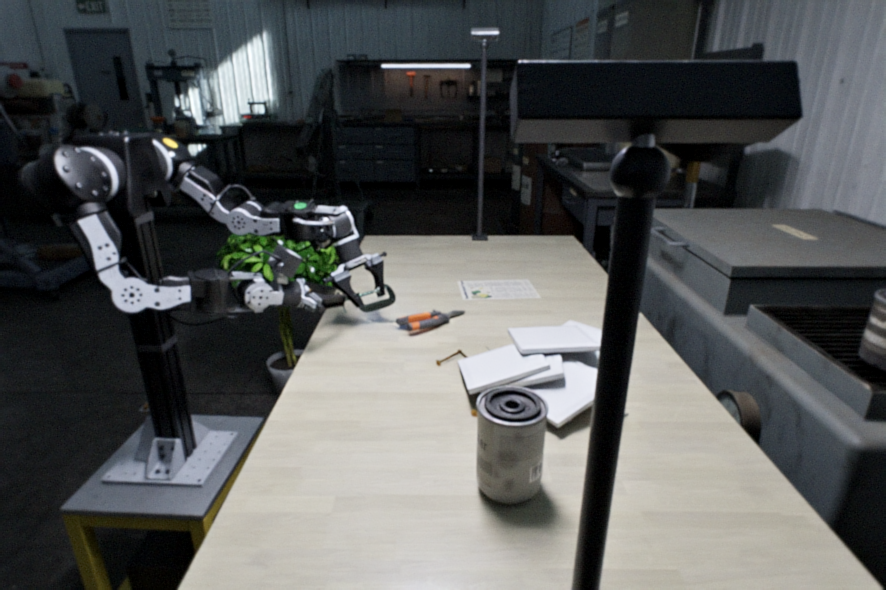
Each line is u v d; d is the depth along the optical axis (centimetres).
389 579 61.8
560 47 600.3
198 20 733.7
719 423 90.4
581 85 23.5
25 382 258.4
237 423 145.7
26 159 353.3
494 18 730.9
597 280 157.5
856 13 171.8
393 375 105.6
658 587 60.8
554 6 639.9
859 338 97.5
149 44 745.4
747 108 23.2
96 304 351.4
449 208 629.8
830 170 182.8
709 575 62.3
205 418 147.9
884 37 160.8
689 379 104.1
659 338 121.1
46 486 190.9
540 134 24.9
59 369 270.3
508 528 68.9
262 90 767.0
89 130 390.4
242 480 77.4
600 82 23.5
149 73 715.6
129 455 131.5
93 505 117.1
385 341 119.8
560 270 166.2
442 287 152.1
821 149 187.4
